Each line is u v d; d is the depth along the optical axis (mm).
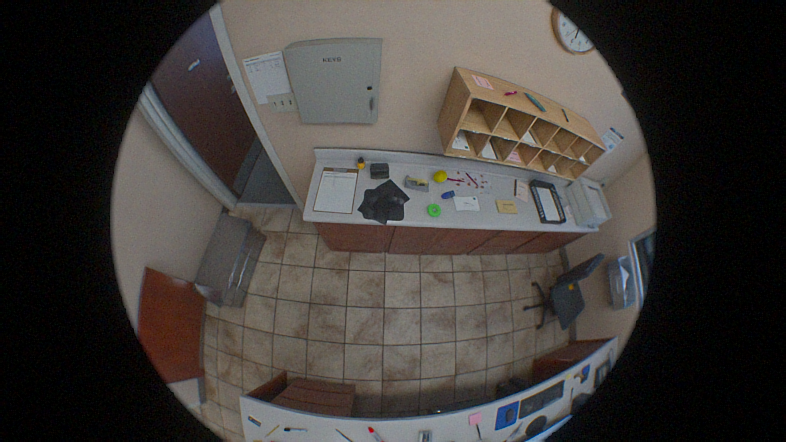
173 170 1080
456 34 552
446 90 809
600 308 1199
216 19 356
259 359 1354
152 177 853
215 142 1457
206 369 1174
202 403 909
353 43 557
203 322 1378
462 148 895
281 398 842
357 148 1184
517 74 655
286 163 1309
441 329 1616
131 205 663
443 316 1669
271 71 686
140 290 693
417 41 604
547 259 1965
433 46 617
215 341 1340
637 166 828
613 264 998
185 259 1269
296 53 569
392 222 1101
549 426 524
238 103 1665
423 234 1334
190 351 1044
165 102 728
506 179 1306
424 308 1695
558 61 513
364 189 1175
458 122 707
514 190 1263
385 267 1841
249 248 1602
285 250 1834
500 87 646
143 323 614
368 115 875
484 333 1602
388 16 510
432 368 1456
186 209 1292
